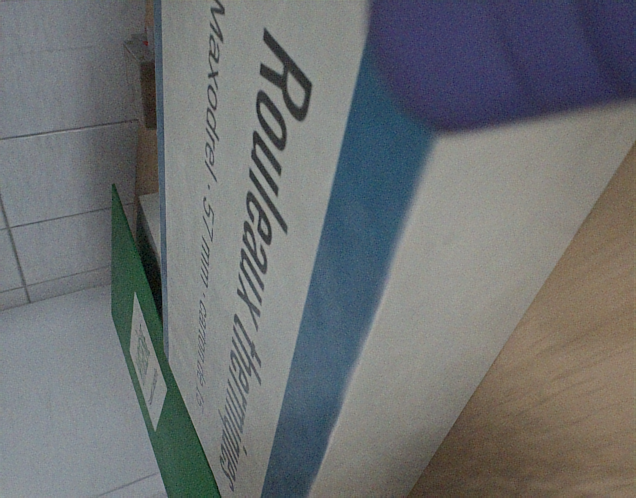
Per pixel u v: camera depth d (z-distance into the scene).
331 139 0.135
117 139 0.600
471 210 0.124
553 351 0.175
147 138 0.567
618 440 0.161
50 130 0.551
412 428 0.206
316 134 0.141
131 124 0.589
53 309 0.833
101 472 0.756
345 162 0.132
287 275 0.177
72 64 0.494
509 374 0.194
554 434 0.182
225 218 0.216
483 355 0.188
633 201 0.141
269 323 0.201
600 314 0.157
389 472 0.231
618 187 0.144
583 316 0.162
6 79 0.481
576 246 0.159
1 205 0.619
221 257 0.232
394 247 0.123
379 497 0.250
